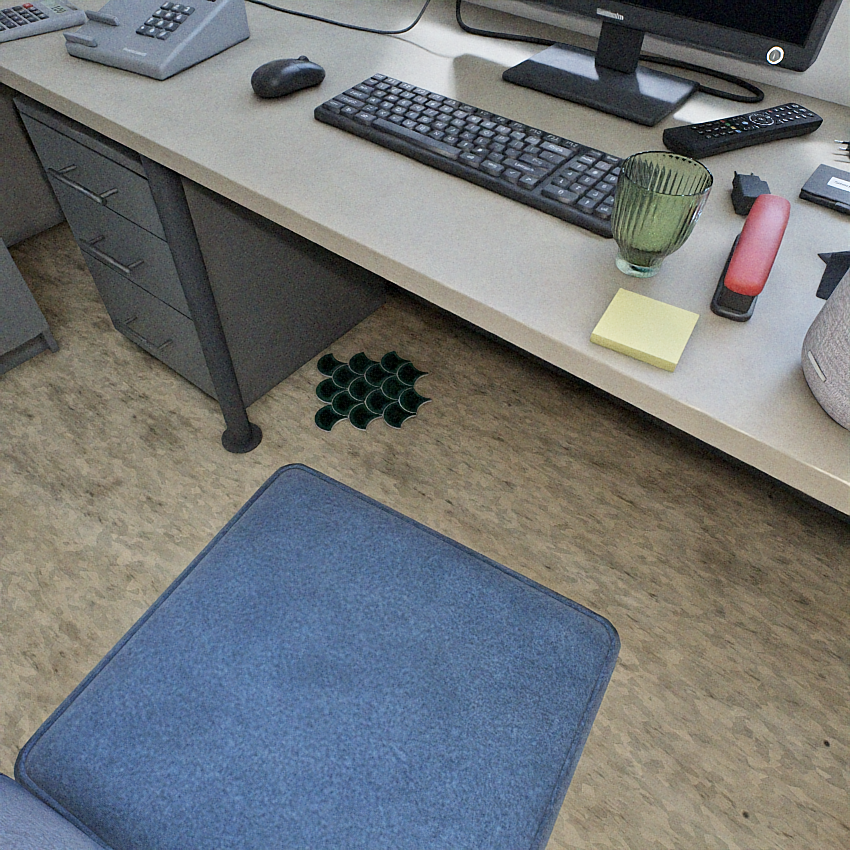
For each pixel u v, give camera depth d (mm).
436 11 1139
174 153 789
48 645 1132
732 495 1376
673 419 548
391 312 1746
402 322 1720
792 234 699
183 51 928
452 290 624
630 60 923
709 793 1004
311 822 565
